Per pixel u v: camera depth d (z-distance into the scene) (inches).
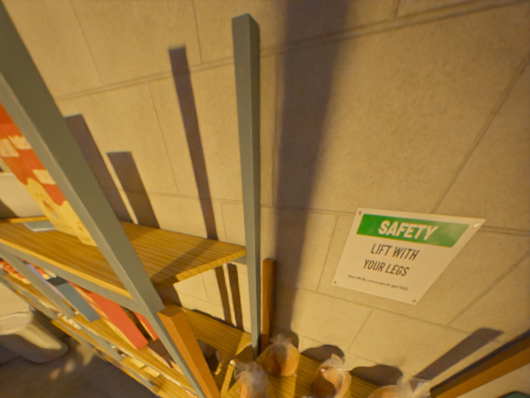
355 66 10.61
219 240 23.89
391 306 18.80
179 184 21.27
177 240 22.75
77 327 57.73
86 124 21.95
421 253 14.74
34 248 18.18
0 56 5.31
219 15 11.76
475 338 17.01
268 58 11.96
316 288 21.65
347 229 16.17
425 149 11.35
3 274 49.01
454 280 14.93
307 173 14.93
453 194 12.00
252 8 10.99
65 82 19.73
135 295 11.85
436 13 8.64
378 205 14.13
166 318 11.91
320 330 25.85
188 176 20.07
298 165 14.86
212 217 22.08
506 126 9.63
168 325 12.59
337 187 14.60
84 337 55.26
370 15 9.42
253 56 11.51
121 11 13.87
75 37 16.47
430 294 16.41
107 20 14.61
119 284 13.06
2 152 17.84
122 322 26.05
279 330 30.33
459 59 9.08
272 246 20.79
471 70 9.12
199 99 15.12
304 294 23.06
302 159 14.50
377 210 14.30
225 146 16.47
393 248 15.42
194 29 12.68
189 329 13.57
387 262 16.31
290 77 12.04
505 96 9.14
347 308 21.42
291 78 12.05
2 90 5.75
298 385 26.29
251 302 26.75
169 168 20.53
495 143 10.10
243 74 11.95
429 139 11.04
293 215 17.55
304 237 18.42
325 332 25.64
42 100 6.14
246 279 26.21
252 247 20.42
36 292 42.96
